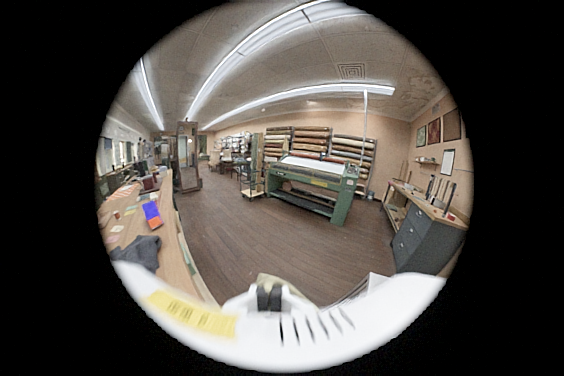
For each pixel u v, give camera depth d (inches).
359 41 19.19
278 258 44.55
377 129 100.70
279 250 49.40
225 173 183.68
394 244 40.12
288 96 107.80
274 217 77.44
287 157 112.33
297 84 83.23
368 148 113.81
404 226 37.03
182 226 49.30
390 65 23.98
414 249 21.75
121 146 40.77
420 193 46.22
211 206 78.58
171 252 7.52
